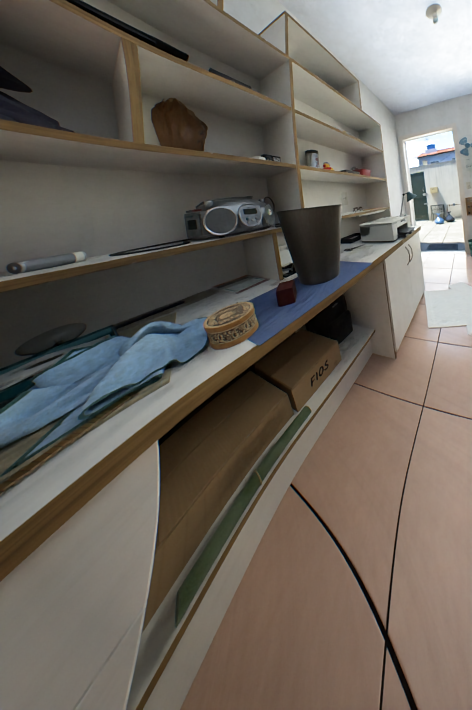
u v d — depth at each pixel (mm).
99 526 193
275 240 720
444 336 1187
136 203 493
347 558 397
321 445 608
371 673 334
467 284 1868
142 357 271
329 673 339
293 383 619
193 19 541
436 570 376
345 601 368
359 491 480
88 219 412
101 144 322
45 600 183
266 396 570
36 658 186
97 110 437
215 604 374
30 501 173
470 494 453
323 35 1411
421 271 1719
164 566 330
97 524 192
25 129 274
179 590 321
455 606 355
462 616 350
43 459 192
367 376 940
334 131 1171
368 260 882
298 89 1090
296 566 400
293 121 852
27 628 180
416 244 1644
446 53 1790
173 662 341
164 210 560
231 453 407
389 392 832
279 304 502
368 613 359
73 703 202
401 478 500
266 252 737
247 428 462
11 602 174
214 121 732
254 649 362
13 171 360
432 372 922
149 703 329
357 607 363
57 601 186
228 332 339
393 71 2011
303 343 847
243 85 676
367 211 1445
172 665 341
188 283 601
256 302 538
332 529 428
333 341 852
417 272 1592
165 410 213
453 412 696
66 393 237
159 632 319
